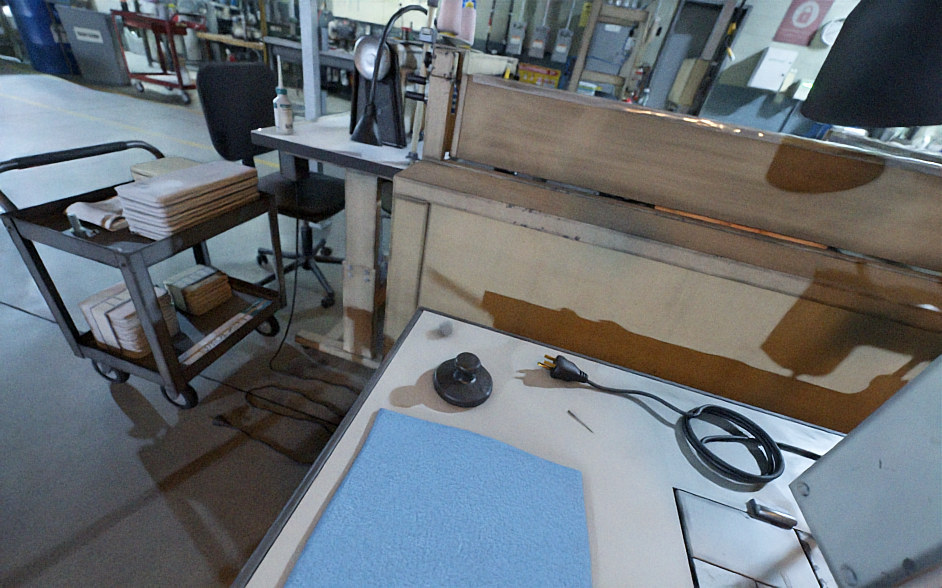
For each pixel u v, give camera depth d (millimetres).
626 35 5449
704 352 713
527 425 445
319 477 357
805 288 607
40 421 1130
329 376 1443
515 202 684
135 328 1124
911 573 209
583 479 398
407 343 530
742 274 623
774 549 365
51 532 912
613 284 695
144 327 979
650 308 698
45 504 958
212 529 969
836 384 674
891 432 239
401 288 833
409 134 1296
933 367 227
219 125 1433
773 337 663
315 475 359
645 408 498
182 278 1356
